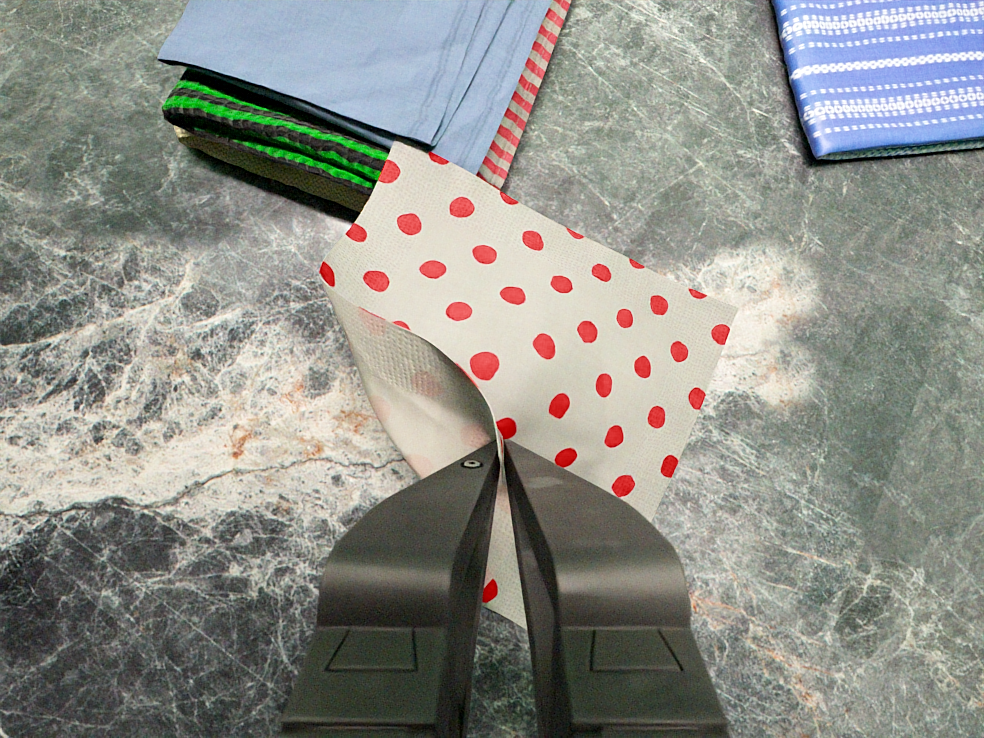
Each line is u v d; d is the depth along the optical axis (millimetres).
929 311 232
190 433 215
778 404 223
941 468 220
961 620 211
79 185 232
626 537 73
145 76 241
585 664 61
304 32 209
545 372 171
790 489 217
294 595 206
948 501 218
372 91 203
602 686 59
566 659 62
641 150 241
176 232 229
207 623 204
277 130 200
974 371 228
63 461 212
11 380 217
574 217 235
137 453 213
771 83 248
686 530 214
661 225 235
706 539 213
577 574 67
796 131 245
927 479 220
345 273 170
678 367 219
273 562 208
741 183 240
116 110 238
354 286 171
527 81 230
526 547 111
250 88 200
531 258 201
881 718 204
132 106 238
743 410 222
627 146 241
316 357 222
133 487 211
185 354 220
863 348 228
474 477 105
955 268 235
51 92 238
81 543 207
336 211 233
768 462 219
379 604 66
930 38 243
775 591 211
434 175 203
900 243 237
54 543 207
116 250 227
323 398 219
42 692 198
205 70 200
